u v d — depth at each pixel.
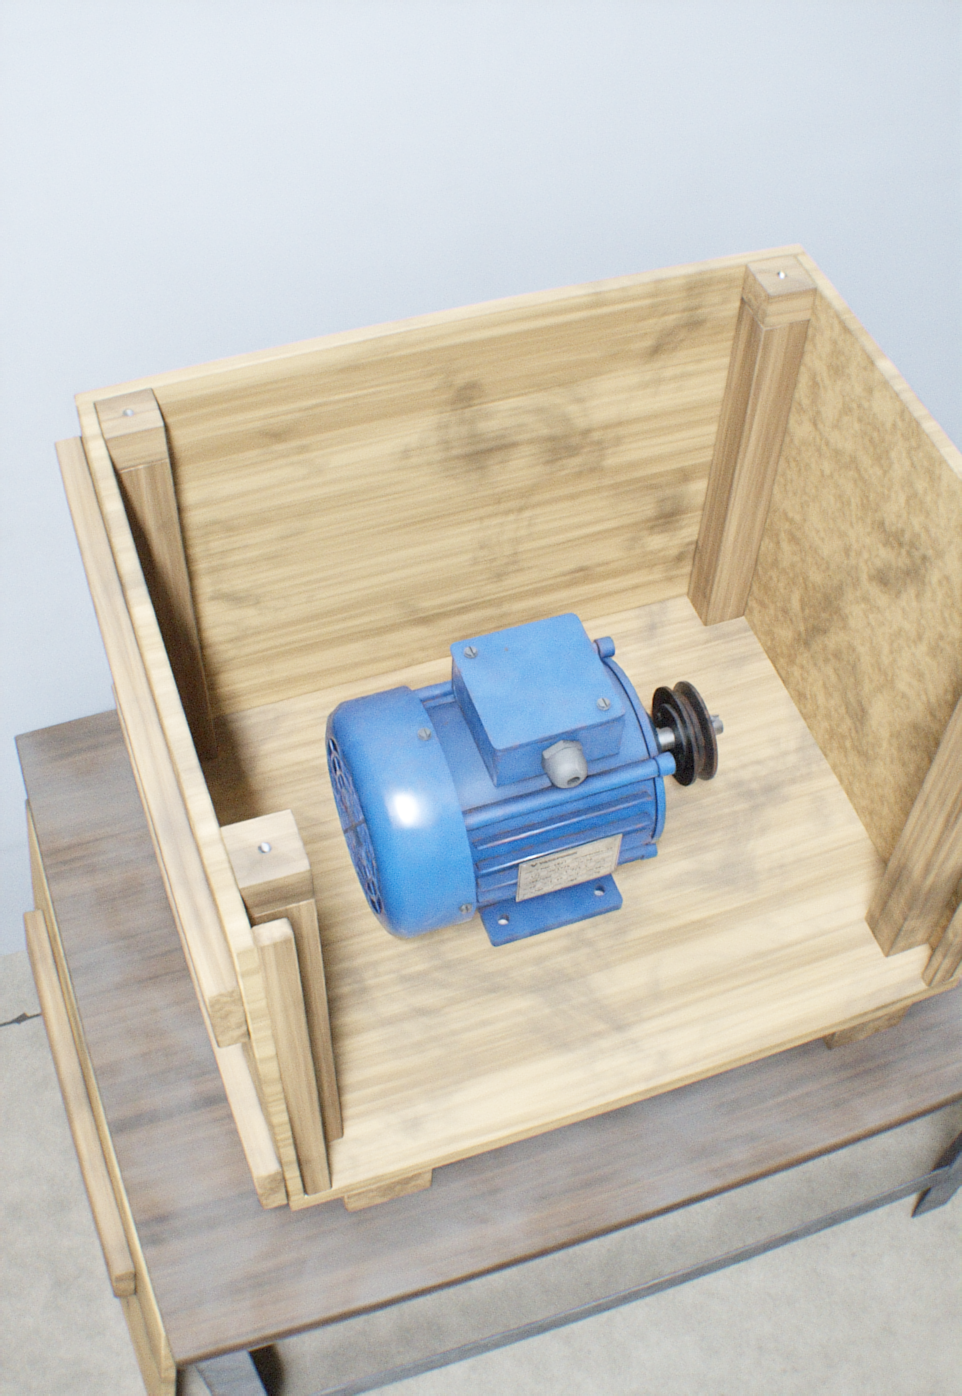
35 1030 1.623
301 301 1.149
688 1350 1.447
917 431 1.026
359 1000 1.160
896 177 1.247
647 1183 1.140
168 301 1.106
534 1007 1.162
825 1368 1.437
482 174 1.114
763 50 1.105
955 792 1.025
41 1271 1.469
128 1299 1.336
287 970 0.810
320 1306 1.077
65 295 1.069
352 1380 1.421
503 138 1.095
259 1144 1.025
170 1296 1.076
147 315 1.109
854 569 1.166
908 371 1.444
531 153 1.113
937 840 1.065
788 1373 1.434
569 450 1.204
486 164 1.108
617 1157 1.151
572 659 1.092
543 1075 1.130
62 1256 1.480
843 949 1.196
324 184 1.075
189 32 0.946
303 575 1.209
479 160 1.103
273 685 1.298
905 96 1.181
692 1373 1.434
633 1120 1.169
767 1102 1.180
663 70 1.092
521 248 1.181
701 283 1.114
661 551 1.339
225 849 0.815
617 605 1.376
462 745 1.105
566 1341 1.451
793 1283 1.488
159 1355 1.159
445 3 0.992
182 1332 1.061
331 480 1.142
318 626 1.261
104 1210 1.214
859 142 1.205
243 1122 1.033
